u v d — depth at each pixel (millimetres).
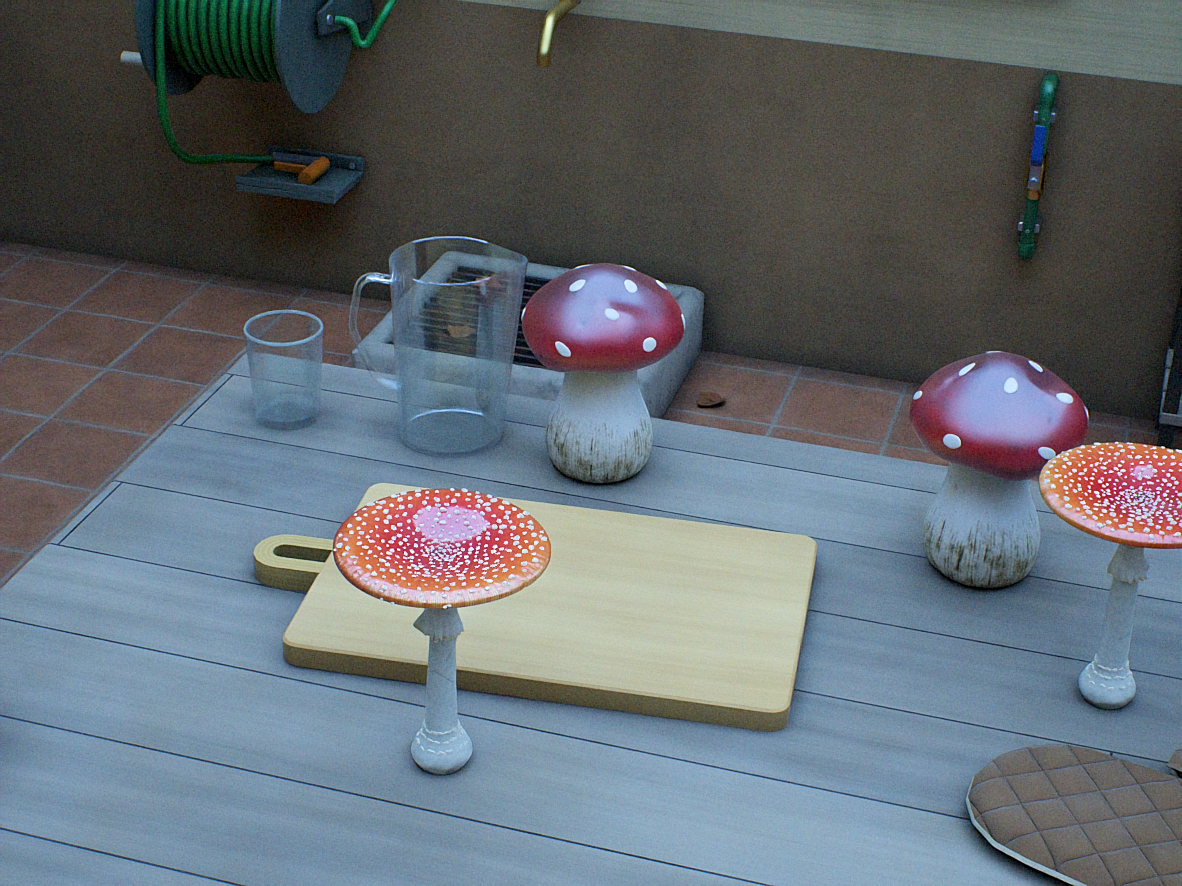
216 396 1954
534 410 1947
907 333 3633
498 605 1608
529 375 3374
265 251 3955
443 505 1415
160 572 1675
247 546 1715
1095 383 3571
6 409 3491
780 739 1498
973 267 3537
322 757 1464
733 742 1493
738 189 3599
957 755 1487
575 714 1518
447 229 3812
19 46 3902
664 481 1833
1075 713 1537
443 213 3798
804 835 1402
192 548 1710
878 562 1720
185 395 3555
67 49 3873
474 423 1920
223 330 3790
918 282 3580
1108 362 3545
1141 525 1416
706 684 1522
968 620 1645
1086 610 1663
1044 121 3320
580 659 1546
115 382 3592
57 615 1615
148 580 1664
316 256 3926
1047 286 3513
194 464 1836
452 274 3747
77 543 1712
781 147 3538
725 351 3759
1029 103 3371
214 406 1936
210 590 1654
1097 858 1355
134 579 1665
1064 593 1685
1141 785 1420
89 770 1443
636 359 1729
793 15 3421
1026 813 1394
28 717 1496
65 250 4096
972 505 1655
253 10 3377
